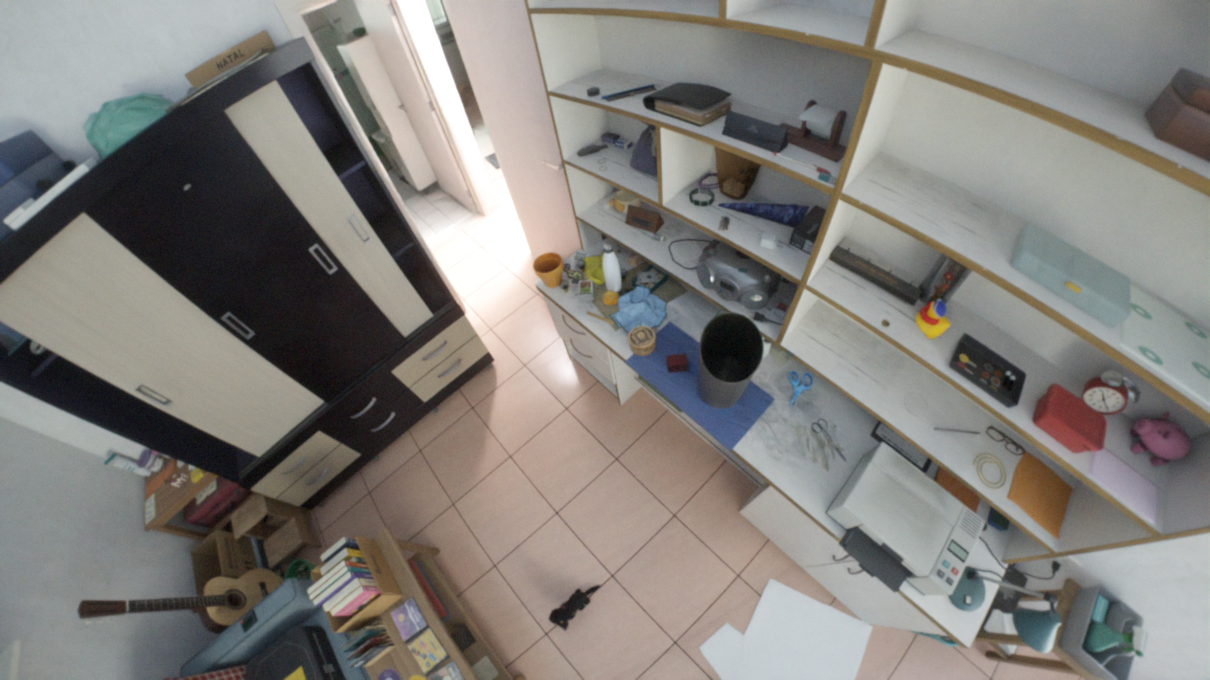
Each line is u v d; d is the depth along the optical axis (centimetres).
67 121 78.5
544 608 163.9
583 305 172.8
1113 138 29.3
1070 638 72.1
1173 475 45.3
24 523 84.5
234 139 91.5
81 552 100.8
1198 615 50.3
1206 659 49.4
